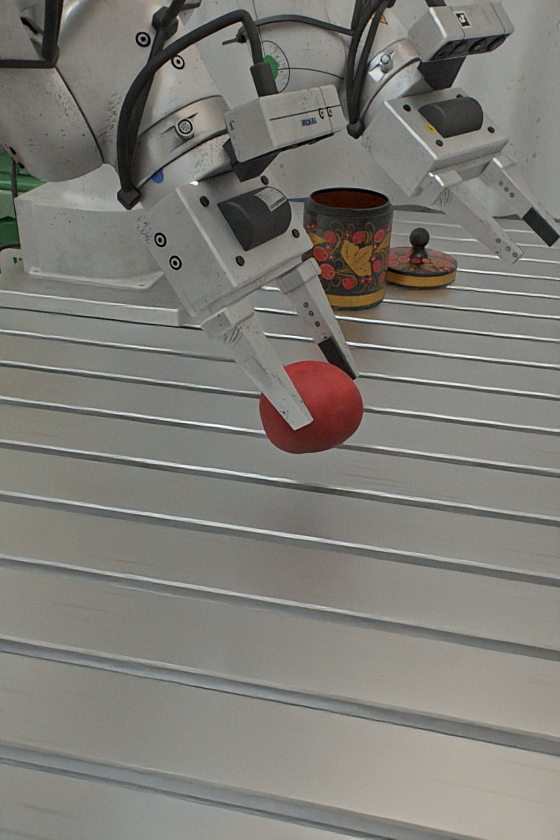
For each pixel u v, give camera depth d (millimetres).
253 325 449
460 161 599
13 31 387
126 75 428
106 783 344
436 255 887
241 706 379
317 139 456
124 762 352
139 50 428
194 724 369
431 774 351
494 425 617
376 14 597
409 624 430
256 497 522
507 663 407
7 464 547
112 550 473
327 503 519
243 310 443
